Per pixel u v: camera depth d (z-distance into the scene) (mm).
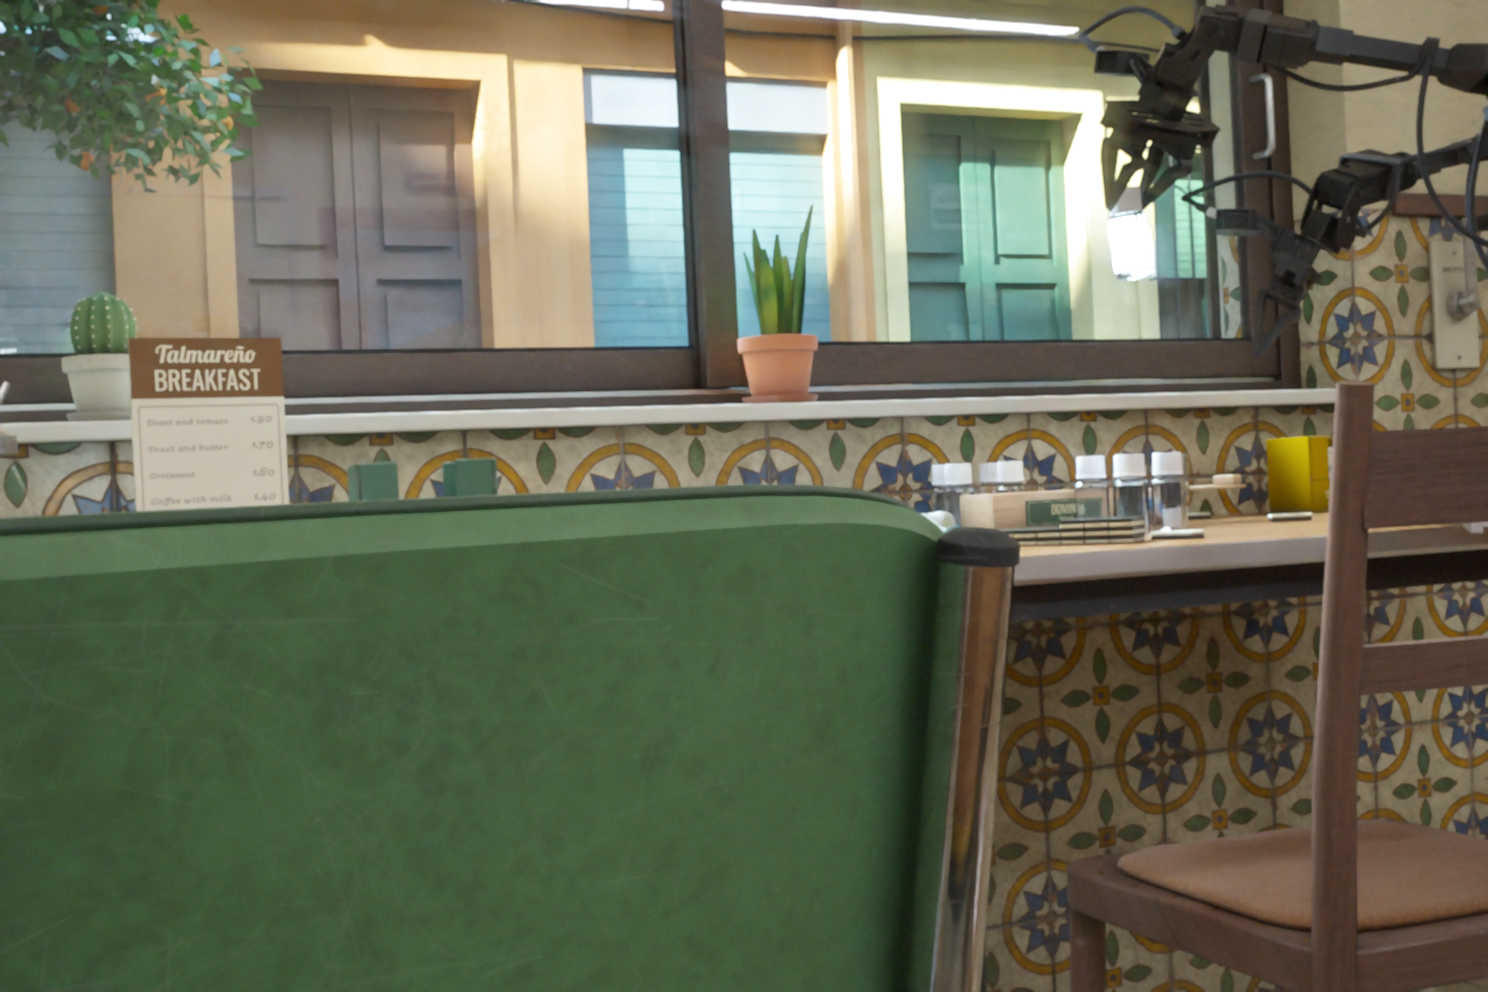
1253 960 1367
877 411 2275
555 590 340
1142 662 2485
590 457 2150
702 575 371
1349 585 1255
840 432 2292
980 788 426
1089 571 1559
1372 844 1585
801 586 397
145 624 275
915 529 428
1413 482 1255
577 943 355
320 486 2015
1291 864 1522
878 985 437
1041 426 2420
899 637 427
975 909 429
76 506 1906
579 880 354
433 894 325
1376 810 2660
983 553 419
